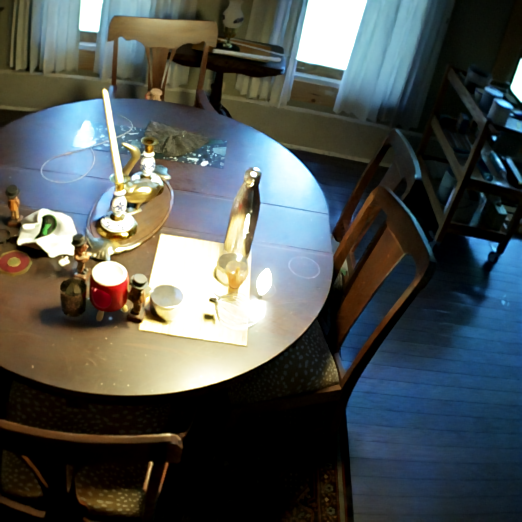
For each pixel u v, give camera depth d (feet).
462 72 10.840
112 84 8.960
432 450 7.479
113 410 5.313
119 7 10.665
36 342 4.597
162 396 4.501
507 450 7.627
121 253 5.581
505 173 10.191
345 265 7.510
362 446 7.378
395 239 5.681
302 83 11.863
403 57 11.167
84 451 3.272
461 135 11.233
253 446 7.098
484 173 10.173
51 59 11.228
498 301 10.140
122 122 7.464
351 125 12.455
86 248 5.545
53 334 4.695
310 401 6.125
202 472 6.695
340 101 11.801
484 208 10.951
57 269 5.263
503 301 10.168
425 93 11.728
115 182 5.352
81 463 3.485
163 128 7.454
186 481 6.565
